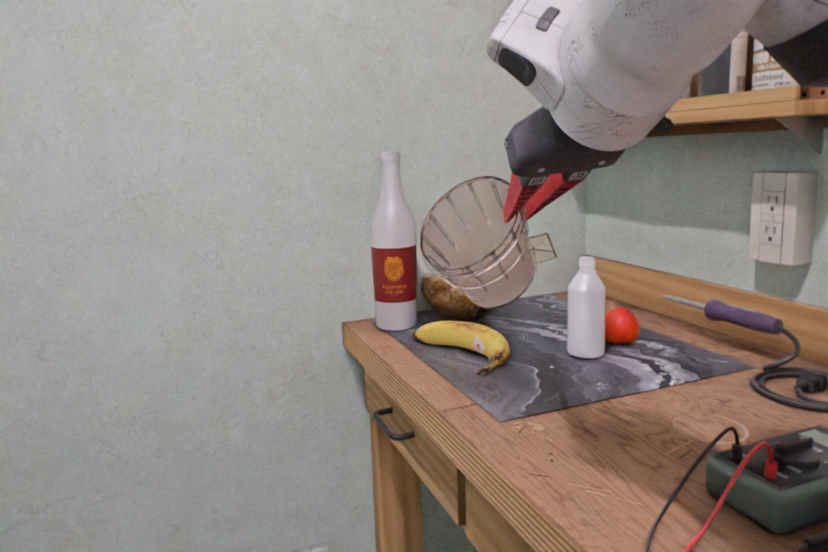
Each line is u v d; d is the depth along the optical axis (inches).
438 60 45.49
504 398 30.33
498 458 24.65
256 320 43.49
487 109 47.43
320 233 44.22
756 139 36.30
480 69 46.76
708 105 33.35
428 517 50.75
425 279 44.51
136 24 38.28
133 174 39.41
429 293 43.41
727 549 18.63
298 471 46.19
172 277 41.12
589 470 23.45
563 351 36.84
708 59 13.77
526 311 46.08
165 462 42.67
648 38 13.28
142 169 39.56
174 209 40.57
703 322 40.43
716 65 34.05
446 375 33.74
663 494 21.66
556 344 38.18
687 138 41.12
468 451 26.20
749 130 35.71
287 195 43.02
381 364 36.97
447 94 46.11
